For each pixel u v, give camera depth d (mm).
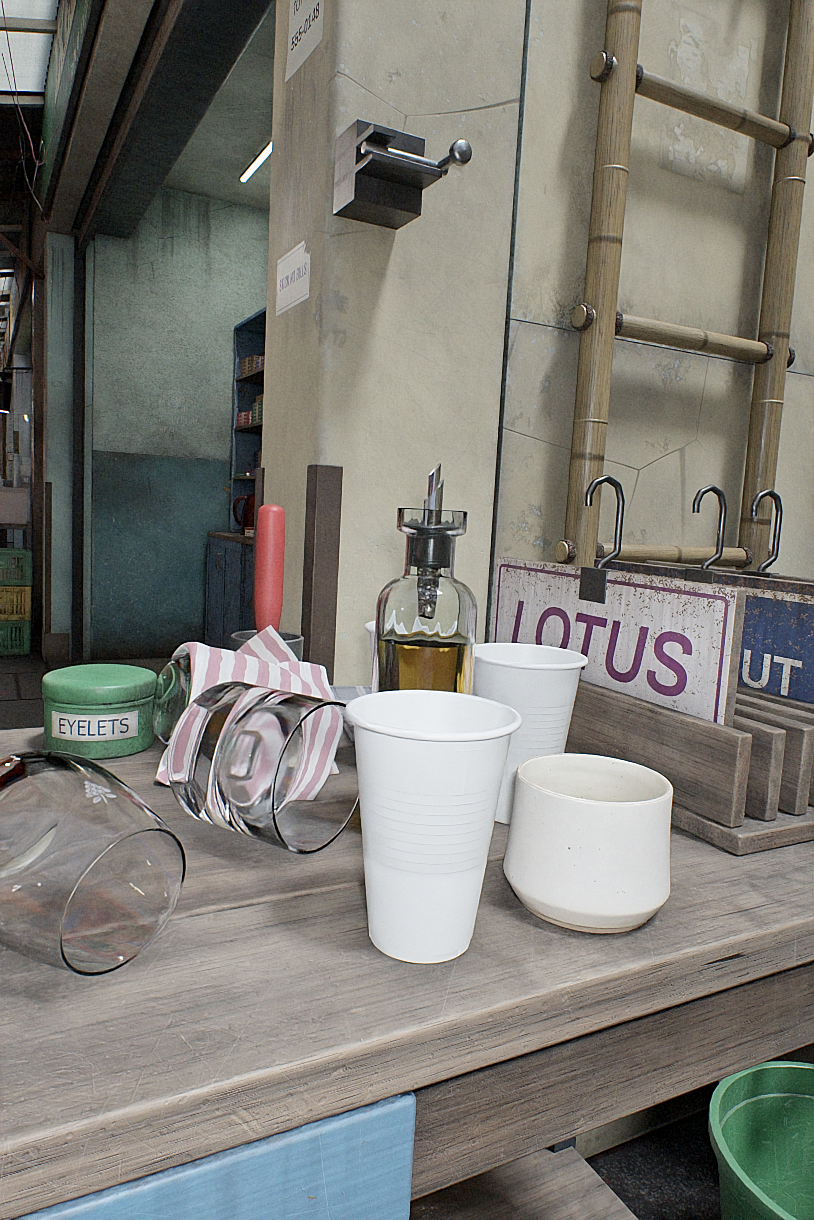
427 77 939
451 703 415
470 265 995
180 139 3342
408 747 346
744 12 1144
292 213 1009
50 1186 263
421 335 976
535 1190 930
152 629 5050
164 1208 283
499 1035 343
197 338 4955
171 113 3120
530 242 1030
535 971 368
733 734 513
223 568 4748
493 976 362
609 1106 411
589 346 1040
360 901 424
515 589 749
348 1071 310
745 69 1158
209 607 5061
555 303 1059
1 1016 316
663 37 1085
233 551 4578
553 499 1097
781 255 1171
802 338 1281
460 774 349
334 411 938
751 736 513
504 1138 380
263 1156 299
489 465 1044
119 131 3259
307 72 961
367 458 964
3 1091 277
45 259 4601
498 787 370
